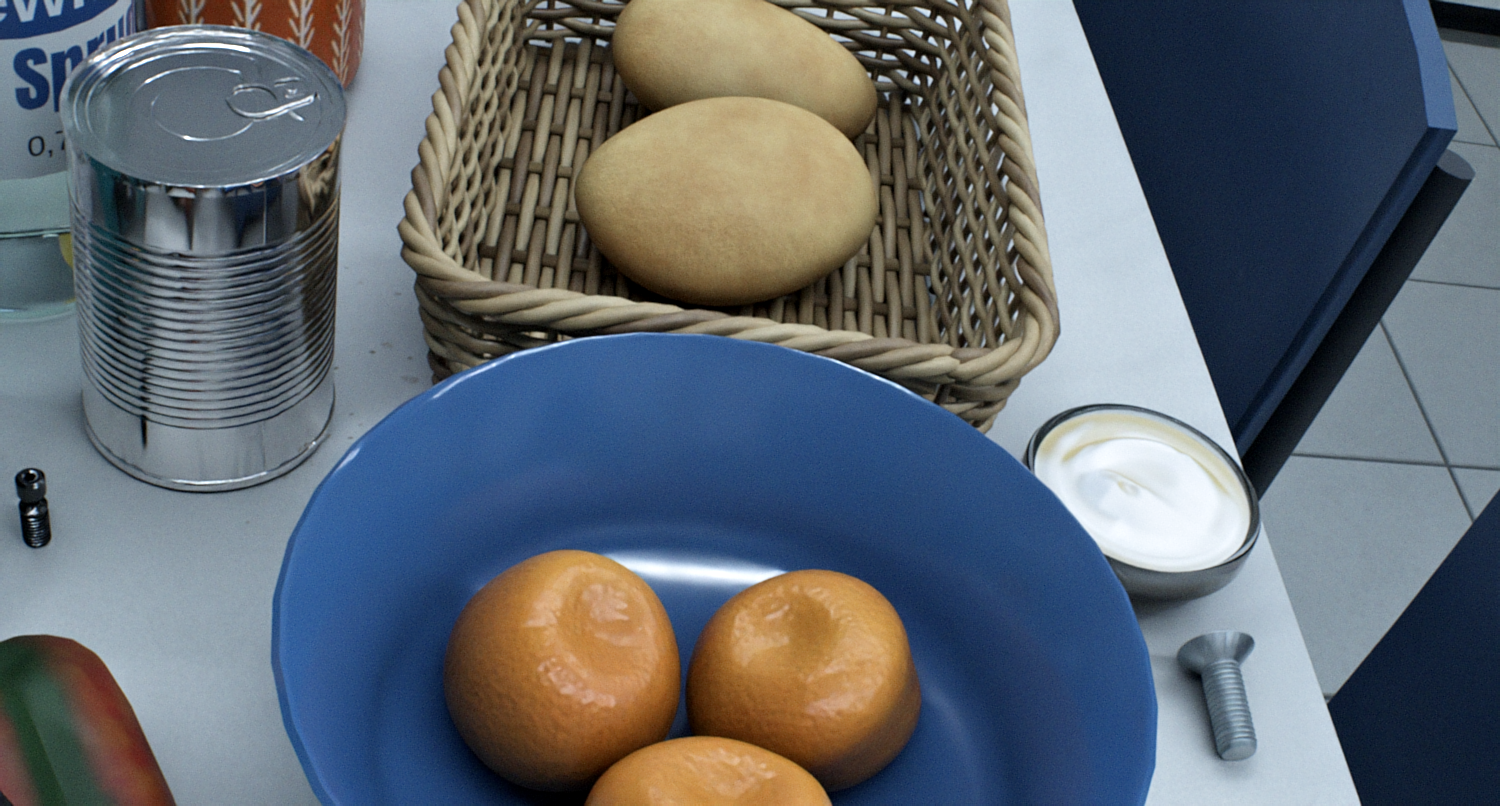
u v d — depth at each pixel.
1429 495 1.822
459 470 0.496
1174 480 0.582
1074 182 0.756
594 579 0.473
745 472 0.534
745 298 0.629
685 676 0.523
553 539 0.523
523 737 0.451
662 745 0.446
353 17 0.680
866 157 0.730
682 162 0.622
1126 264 0.720
